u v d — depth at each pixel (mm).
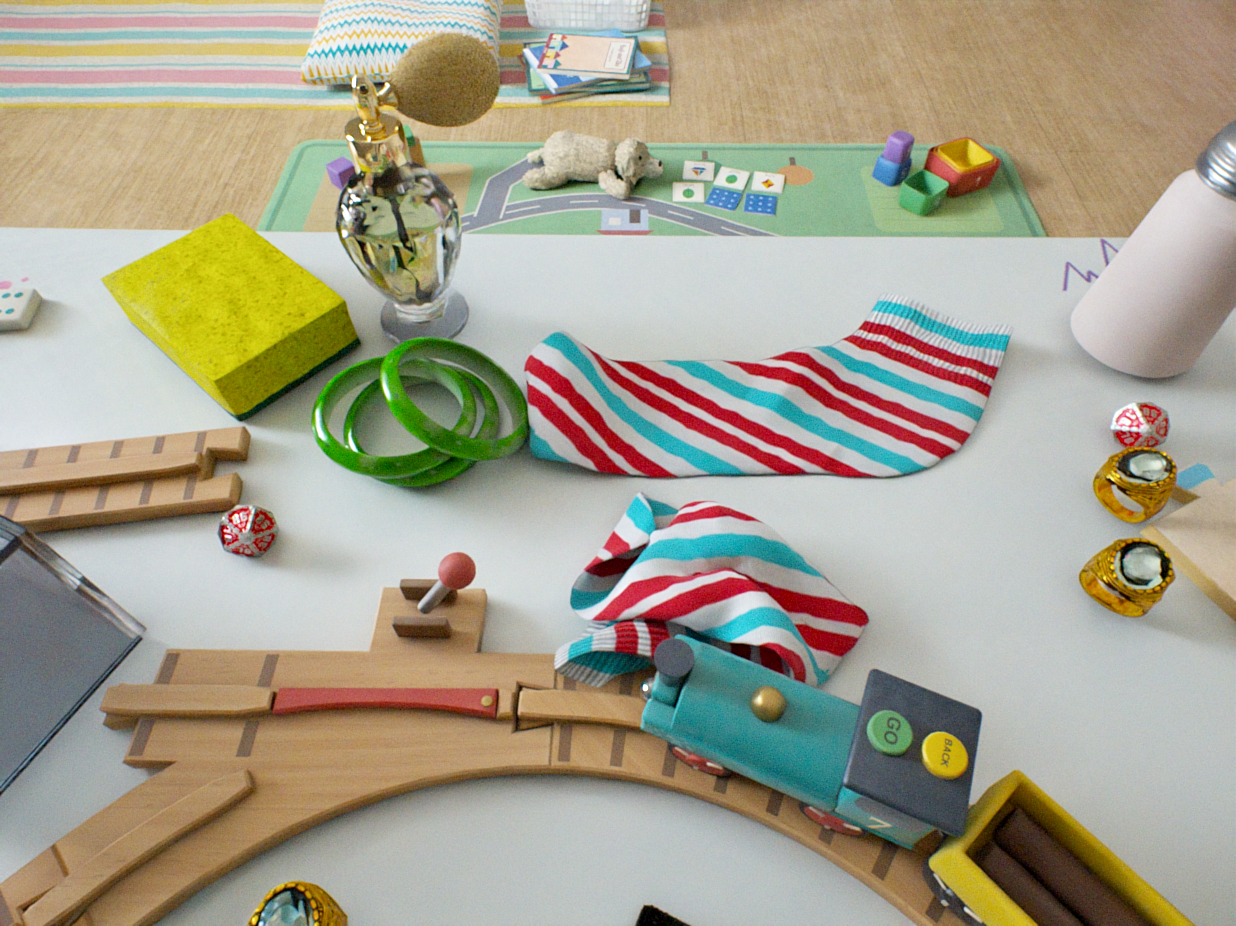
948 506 333
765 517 330
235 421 363
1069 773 269
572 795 265
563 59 1614
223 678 281
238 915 245
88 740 278
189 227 1368
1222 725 279
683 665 230
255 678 281
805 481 341
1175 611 304
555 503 335
